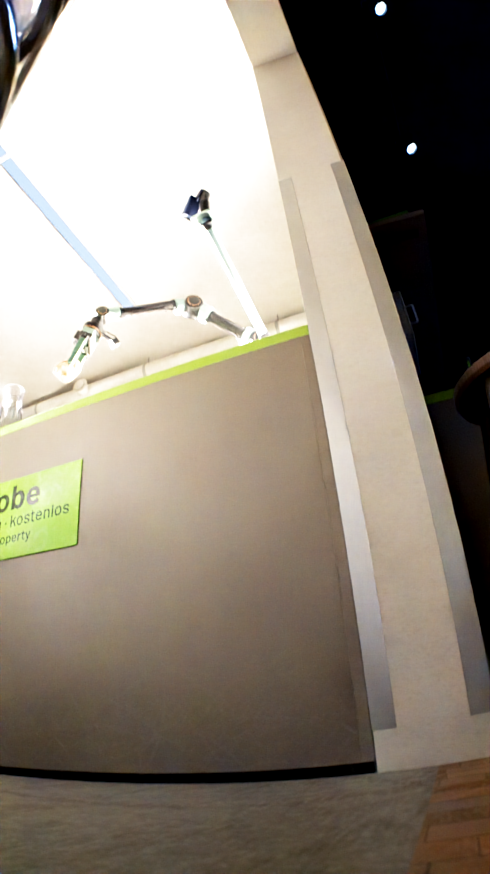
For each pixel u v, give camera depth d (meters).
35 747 1.003
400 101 3.977
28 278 3.519
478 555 1.224
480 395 1.119
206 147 2.788
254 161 2.896
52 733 1.003
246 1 1.627
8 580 1.215
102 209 3.097
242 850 0.354
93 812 0.556
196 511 1.098
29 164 2.736
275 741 0.848
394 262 1.978
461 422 1.380
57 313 3.864
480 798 0.422
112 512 1.179
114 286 3.599
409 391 1.028
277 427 1.110
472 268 5.800
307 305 1.217
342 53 3.589
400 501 0.947
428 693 0.793
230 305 3.977
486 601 1.173
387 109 4.049
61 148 2.679
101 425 1.304
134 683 0.987
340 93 3.914
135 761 0.918
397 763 0.763
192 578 1.038
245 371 1.204
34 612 1.147
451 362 5.554
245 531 1.038
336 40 3.488
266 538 1.015
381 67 3.696
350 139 4.322
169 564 1.070
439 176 4.681
